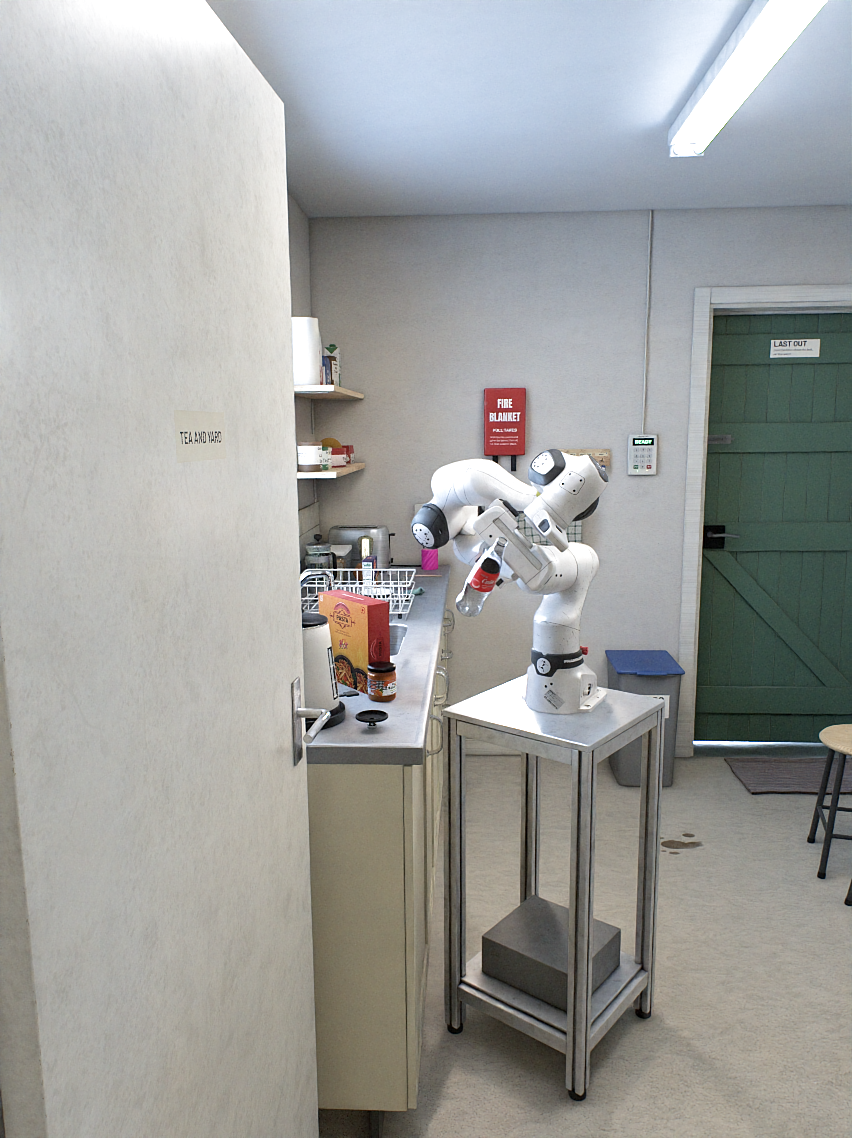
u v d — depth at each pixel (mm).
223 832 1146
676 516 3778
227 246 1135
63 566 746
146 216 898
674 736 3580
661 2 1835
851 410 3822
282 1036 1437
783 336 3768
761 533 3917
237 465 1182
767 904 2732
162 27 932
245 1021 1246
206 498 1071
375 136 2648
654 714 2049
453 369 3722
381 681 1914
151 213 909
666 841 3149
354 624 1991
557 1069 2038
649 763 2103
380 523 3853
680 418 3706
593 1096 1956
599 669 3913
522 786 2348
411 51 2058
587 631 3886
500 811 3407
